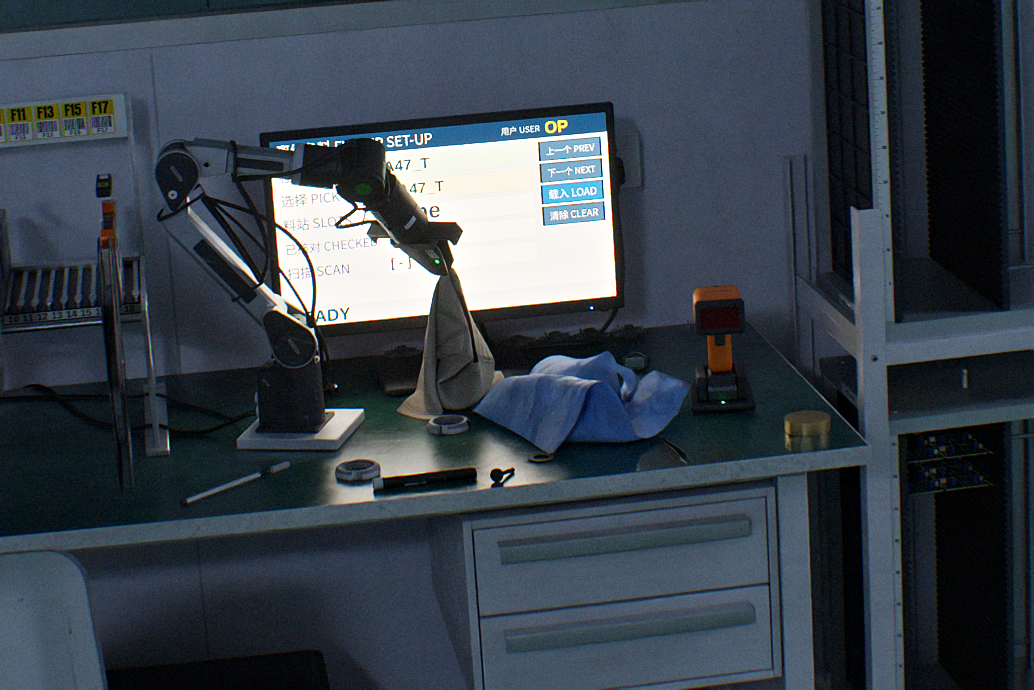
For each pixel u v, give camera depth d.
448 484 3.269
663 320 3.992
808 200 3.994
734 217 3.981
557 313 3.747
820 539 4.090
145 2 5.642
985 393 3.722
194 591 3.954
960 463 3.807
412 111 3.882
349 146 3.465
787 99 3.963
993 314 3.624
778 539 3.396
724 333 3.453
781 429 3.403
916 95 3.992
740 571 3.388
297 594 3.979
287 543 3.963
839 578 4.015
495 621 3.350
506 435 3.461
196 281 3.876
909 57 3.981
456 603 3.497
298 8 3.830
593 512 3.345
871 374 3.588
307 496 3.256
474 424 3.521
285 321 3.450
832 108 3.854
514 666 3.364
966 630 3.913
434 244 3.534
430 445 3.439
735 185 3.973
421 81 3.876
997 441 3.691
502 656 3.359
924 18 3.893
